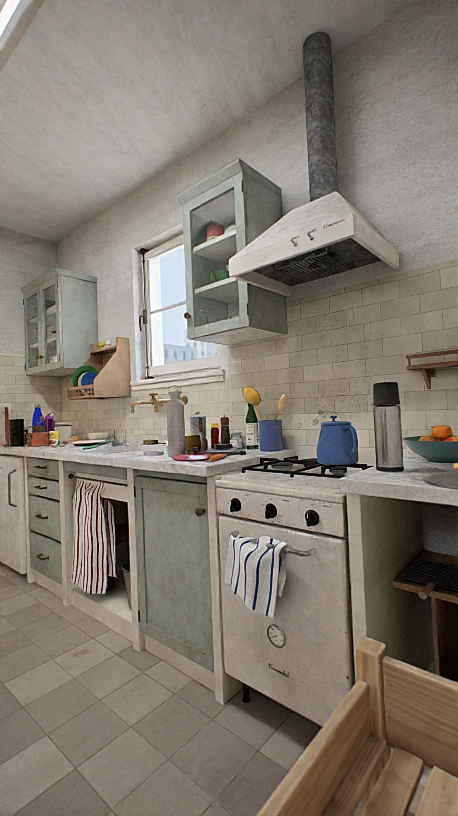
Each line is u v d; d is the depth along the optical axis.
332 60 1.744
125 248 2.809
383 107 1.598
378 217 1.615
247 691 1.441
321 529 1.154
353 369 1.687
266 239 1.519
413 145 1.523
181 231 2.522
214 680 1.497
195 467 1.457
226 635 1.407
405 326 1.545
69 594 2.233
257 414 2.032
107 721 1.377
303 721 1.341
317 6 1.525
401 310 1.554
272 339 1.965
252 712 1.390
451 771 0.396
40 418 2.717
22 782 1.159
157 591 1.696
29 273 3.312
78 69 1.758
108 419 2.967
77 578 2.155
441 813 0.350
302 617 1.199
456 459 1.252
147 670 1.641
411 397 1.532
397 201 1.565
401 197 1.555
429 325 1.487
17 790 1.134
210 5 1.504
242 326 1.698
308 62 1.647
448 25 1.440
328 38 1.639
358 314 1.670
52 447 2.482
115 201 2.857
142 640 1.782
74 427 3.316
